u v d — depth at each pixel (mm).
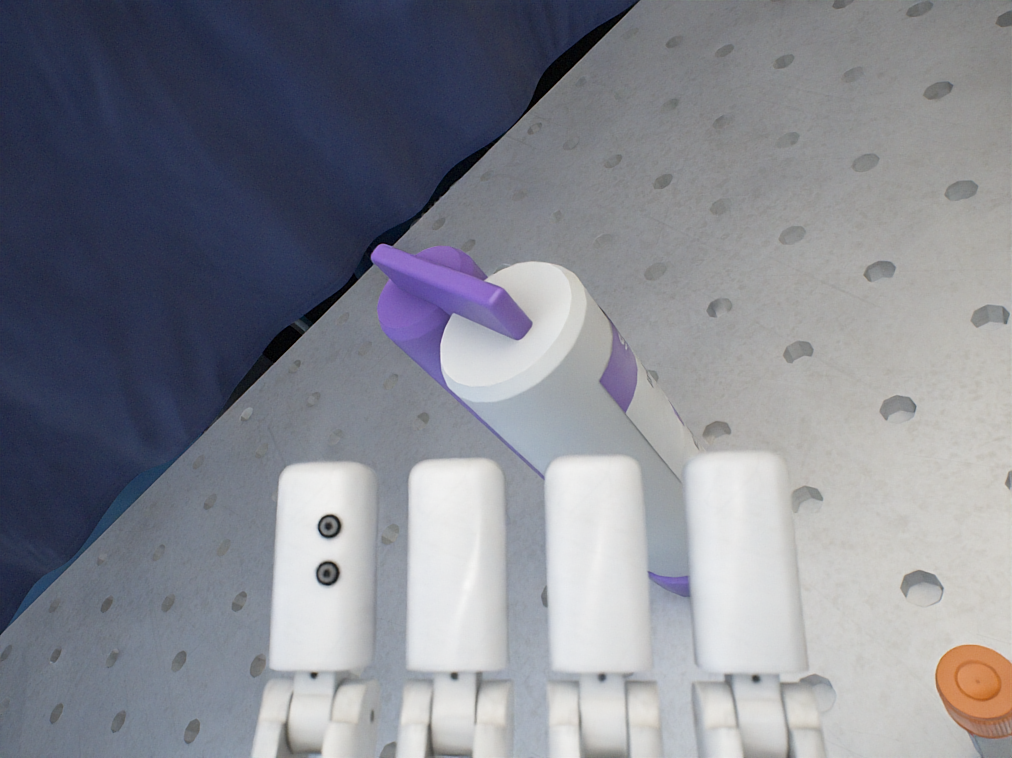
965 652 166
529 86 578
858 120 381
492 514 104
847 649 251
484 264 491
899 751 228
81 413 529
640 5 567
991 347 281
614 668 97
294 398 528
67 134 459
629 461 104
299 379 538
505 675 316
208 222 519
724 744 92
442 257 241
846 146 375
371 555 109
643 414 220
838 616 259
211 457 545
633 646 97
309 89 499
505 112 565
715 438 338
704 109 455
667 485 239
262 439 521
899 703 235
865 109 382
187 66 474
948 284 304
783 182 385
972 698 161
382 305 245
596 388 203
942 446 271
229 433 550
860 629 253
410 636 102
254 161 513
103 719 447
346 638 102
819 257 347
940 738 225
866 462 283
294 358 559
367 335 521
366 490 109
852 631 254
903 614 248
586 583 99
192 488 536
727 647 96
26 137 454
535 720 298
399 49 518
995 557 243
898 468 275
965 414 273
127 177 485
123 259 507
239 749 375
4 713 509
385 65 525
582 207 467
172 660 442
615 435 215
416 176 569
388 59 522
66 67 435
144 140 472
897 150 356
